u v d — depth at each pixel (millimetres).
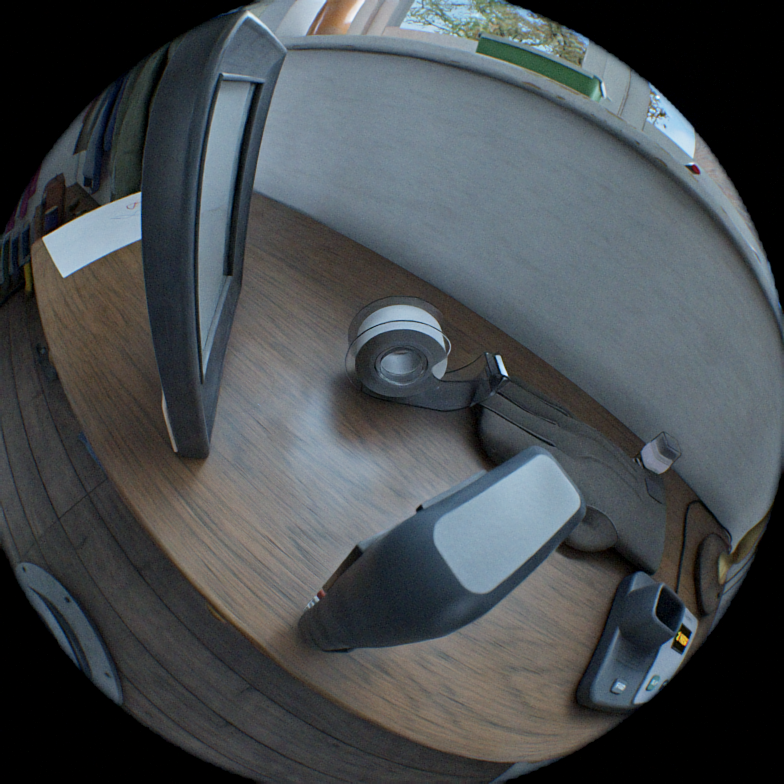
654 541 224
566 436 273
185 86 60
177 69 52
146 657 540
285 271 373
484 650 167
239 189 223
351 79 354
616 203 282
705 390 303
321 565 183
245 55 90
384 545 51
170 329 129
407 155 390
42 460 745
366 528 208
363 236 495
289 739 511
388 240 476
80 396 195
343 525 205
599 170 273
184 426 178
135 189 660
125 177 635
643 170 237
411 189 415
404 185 417
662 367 335
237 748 424
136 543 754
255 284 342
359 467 236
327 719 591
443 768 487
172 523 170
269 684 626
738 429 276
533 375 378
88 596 570
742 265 193
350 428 256
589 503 229
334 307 351
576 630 184
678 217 238
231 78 91
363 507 217
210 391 223
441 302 423
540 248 365
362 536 203
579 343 394
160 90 56
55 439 818
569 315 385
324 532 198
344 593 66
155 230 96
